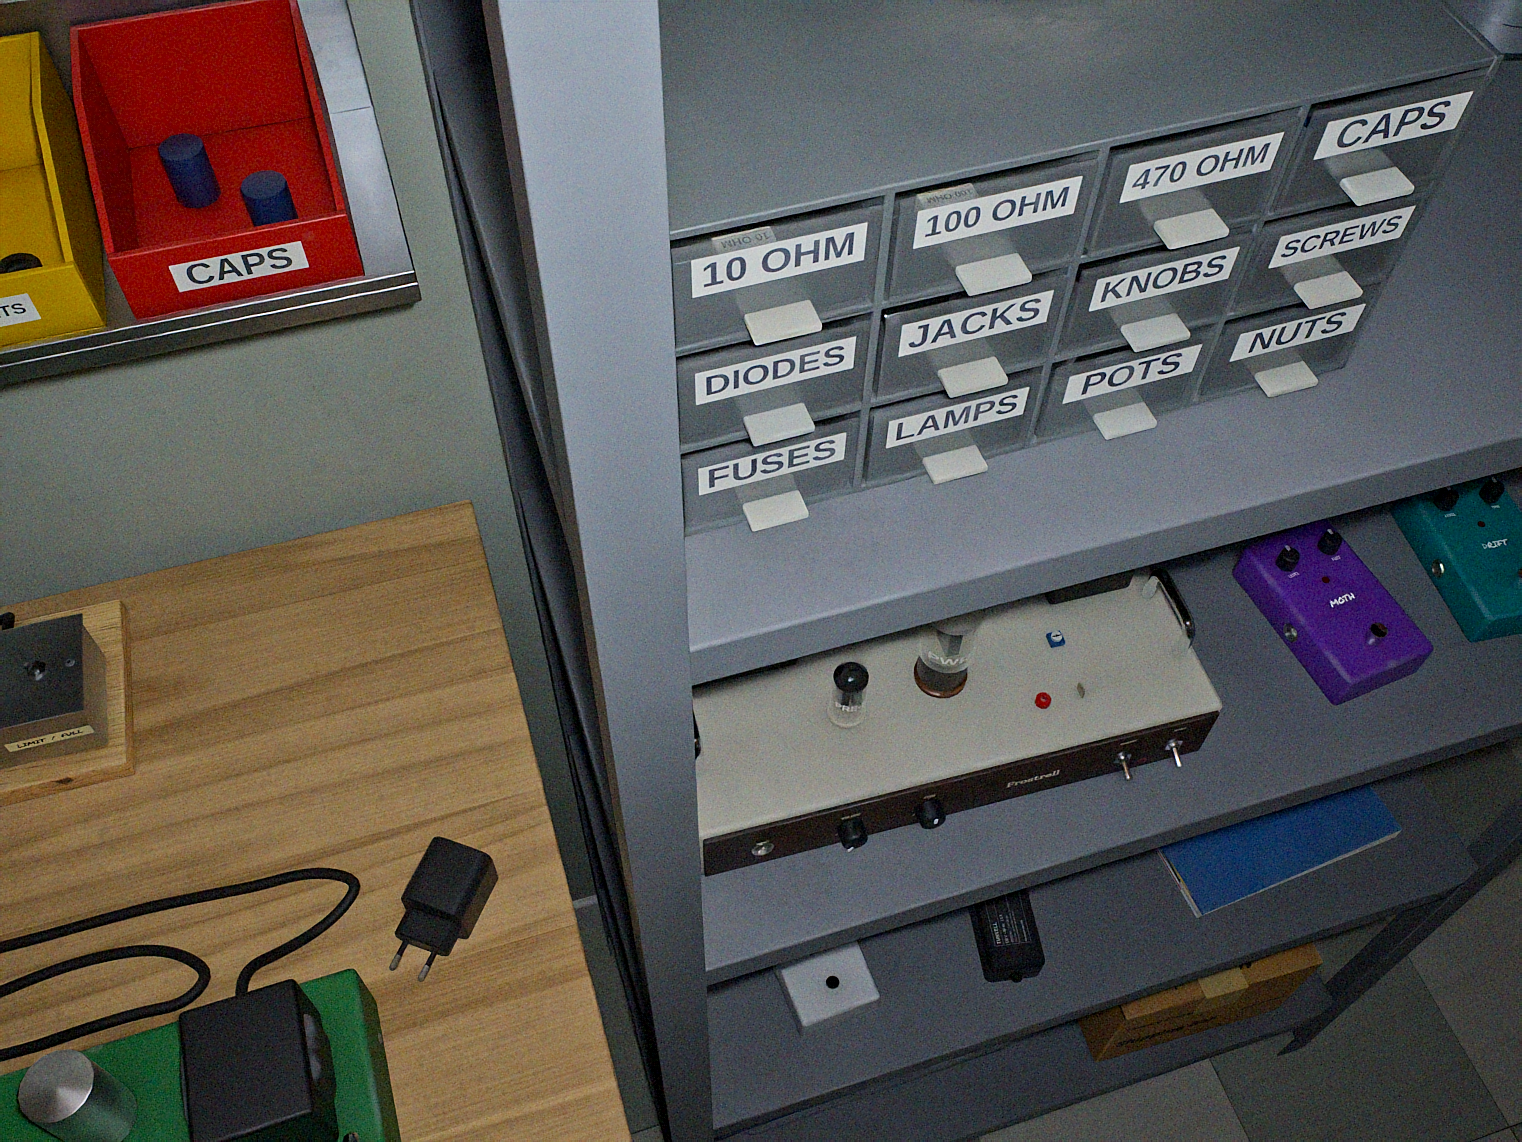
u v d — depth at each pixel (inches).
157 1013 31.43
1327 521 38.93
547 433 23.45
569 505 18.12
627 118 12.90
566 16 11.89
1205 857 49.85
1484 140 28.43
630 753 22.66
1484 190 27.52
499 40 12.27
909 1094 60.01
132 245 26.58
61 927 32.64
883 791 32.59
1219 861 49.77
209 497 38.17
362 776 35.33
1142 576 36.21
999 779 33.53
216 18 27.20
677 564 18.84
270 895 33.46
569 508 18.26
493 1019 31.83
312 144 29.00
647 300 14.80
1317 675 37.09
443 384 37.52
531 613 47.21
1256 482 23.09
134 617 37.98
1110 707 33.92
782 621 21.33
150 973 32.31
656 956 30.36
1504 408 24.15
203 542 39.51
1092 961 48.21
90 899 33.32
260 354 34.78
